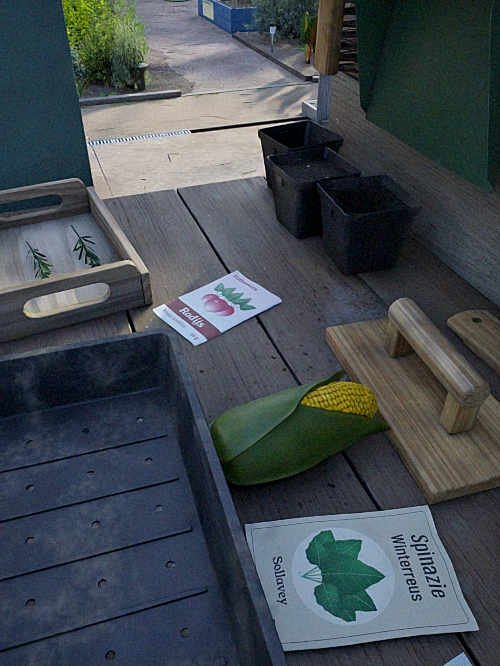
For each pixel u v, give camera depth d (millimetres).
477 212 597
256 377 514
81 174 823
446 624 336
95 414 476
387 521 390
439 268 662
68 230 718
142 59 4222
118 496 412
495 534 389
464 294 619
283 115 3905
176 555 375
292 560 368
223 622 341
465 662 321
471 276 627
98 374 478
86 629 338
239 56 5273
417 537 381
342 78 796
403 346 507
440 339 448
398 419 453
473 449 429
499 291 591
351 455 443
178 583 360
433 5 574
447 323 568
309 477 427
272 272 655
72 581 361
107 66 4439
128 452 444
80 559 372
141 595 354
